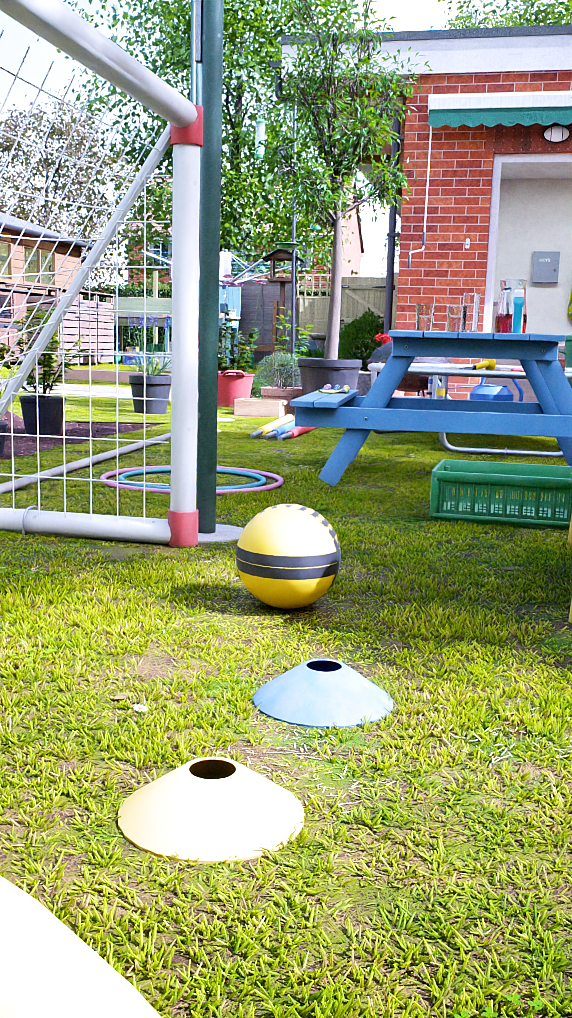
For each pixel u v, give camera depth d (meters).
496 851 0.945
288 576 1.685
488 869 0.905
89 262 2.219
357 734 1.218
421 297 8.548
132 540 2.303
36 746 1.142
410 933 0.807
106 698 1.297
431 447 4.555
